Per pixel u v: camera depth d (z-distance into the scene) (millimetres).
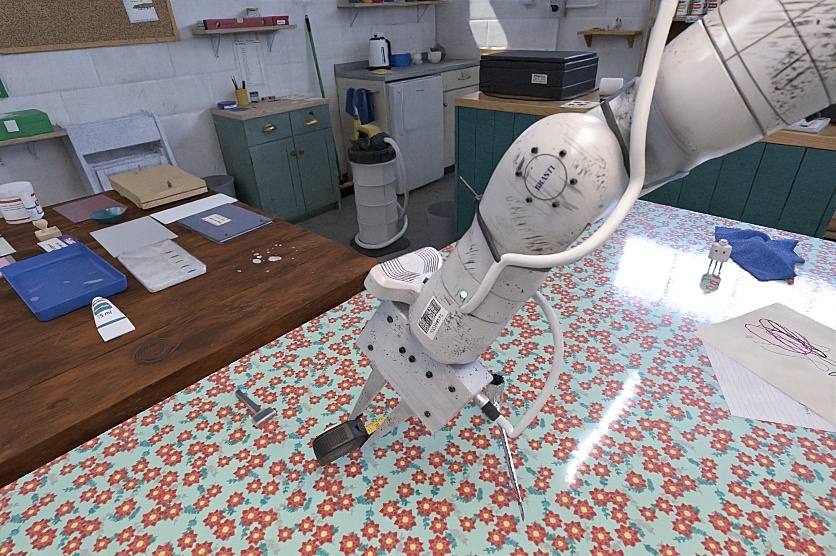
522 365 710
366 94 3347
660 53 223
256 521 506
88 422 682
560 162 251
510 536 482
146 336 847
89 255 1124
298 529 497
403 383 426
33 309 925
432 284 363
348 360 735
